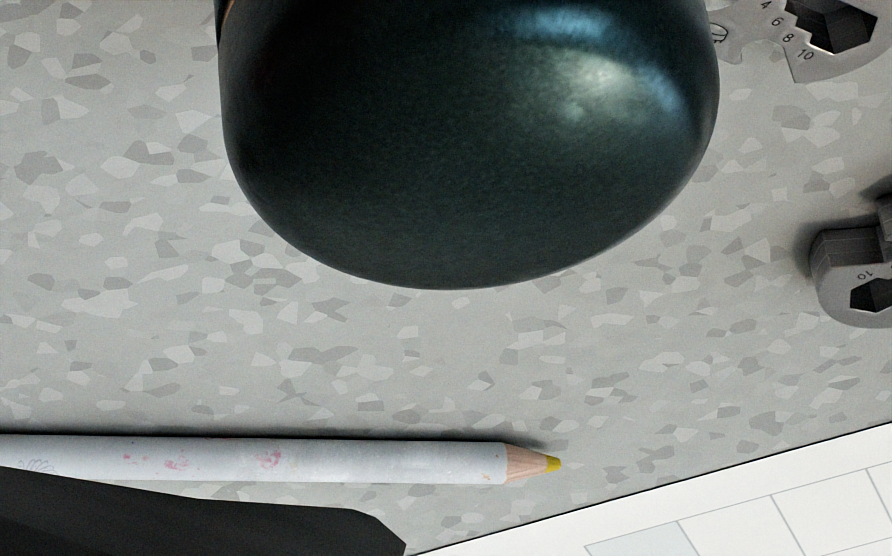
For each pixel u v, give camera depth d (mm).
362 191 319
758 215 455
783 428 516
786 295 477
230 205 436
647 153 321
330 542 120
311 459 494
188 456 489
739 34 400
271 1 312
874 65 424
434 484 519
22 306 454
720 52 403
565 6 303
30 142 417
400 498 523
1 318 456
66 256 443
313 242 331
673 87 315
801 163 444
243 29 317
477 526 535
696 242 460
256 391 484
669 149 322
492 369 487
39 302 454
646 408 504
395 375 485
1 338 461
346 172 317
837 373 501
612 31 306
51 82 405
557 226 329
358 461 496
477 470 502
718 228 457
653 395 501
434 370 485
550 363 487
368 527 142
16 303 453
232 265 451
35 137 416
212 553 92
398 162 314
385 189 318
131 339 466
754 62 420
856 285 461
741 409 508
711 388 501
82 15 393
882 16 400
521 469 504
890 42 406
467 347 480
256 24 314
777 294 476
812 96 429
